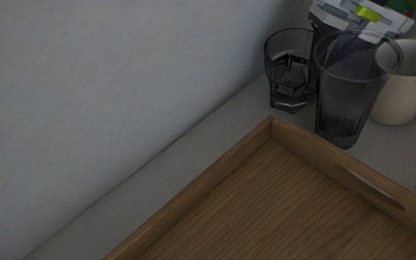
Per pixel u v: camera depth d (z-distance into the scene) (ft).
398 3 2.120
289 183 1.667
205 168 1.793
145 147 1.782
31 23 1.129
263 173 1.712
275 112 1.984
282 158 1.756
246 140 1.699
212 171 1.607
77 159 1.519
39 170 1.419
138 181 1.779
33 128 1.309
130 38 1.397
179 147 1.889
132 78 1.502
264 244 1.500
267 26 1.991
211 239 1.532
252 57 2.040
